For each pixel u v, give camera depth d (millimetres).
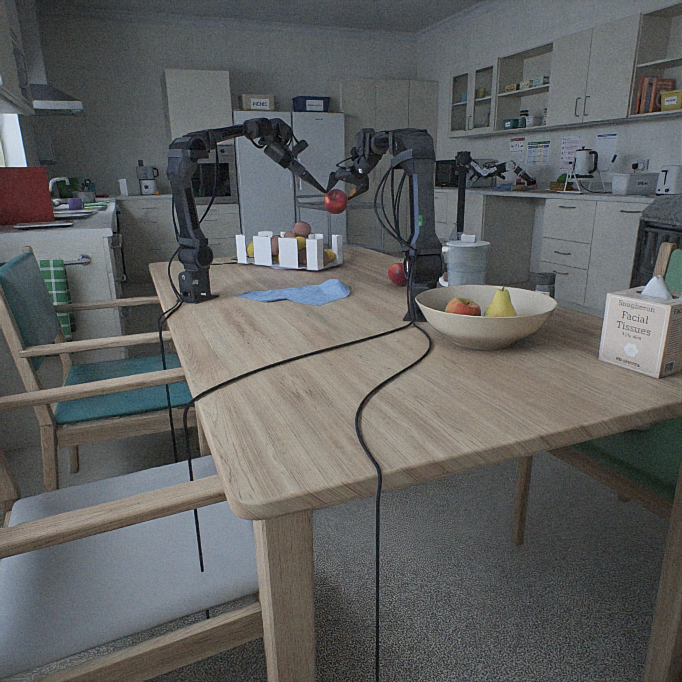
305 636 704
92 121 5603
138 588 873
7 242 2040
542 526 1702
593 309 3965
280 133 1636
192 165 1390
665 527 1685
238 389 881
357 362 993
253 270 1949
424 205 1217
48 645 780
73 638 792
